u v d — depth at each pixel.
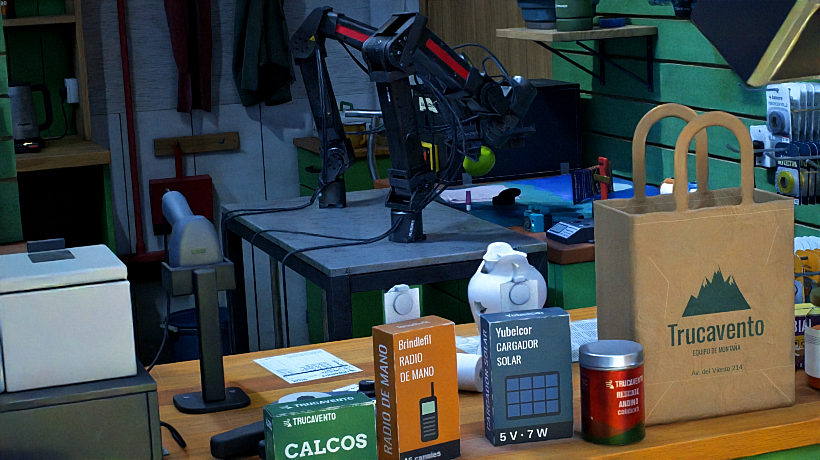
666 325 1.795
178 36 5.307
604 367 1.730
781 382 1.848
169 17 5.312
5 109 3.691
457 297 3.571
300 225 3.242
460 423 1.859
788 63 0.352
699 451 1.757
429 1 5.061
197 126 5.503
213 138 5.512
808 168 2.832
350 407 1.624
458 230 3.091
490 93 3.058
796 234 3.158
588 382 1.746
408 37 2.911
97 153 4.801
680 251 1.786
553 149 3.948
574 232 3.041
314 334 5.647
